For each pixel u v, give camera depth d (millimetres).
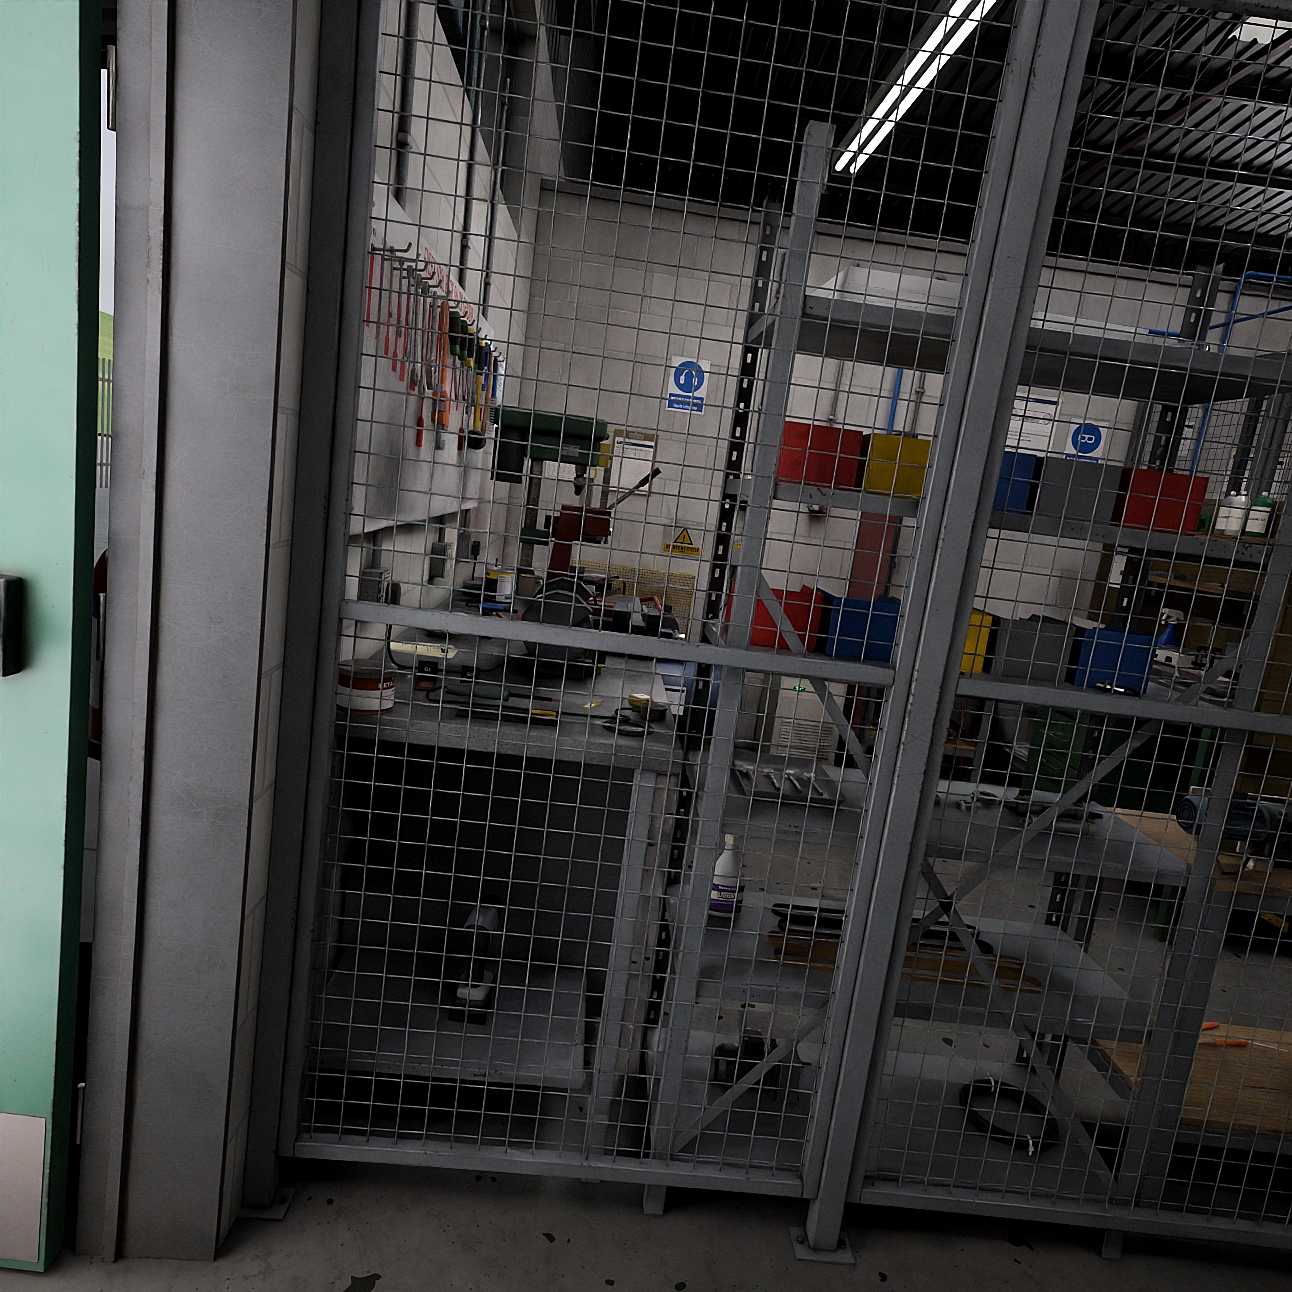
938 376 4739
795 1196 1718
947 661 1548
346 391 1426
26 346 1248
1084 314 4718
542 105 4179
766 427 1509
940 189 12305
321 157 1357
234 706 1387
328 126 1350
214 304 1285
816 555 4875
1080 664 1727
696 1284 1627
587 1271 1622
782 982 1727
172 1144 1510
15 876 1378
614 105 11246
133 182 1254
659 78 10158
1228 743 1614
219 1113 1505
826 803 1748
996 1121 1990
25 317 1241
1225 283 4713
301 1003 1604
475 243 2829
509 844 2107
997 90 9980
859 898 1618
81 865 1413
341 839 1805
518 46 3834
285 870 1550
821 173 1413
